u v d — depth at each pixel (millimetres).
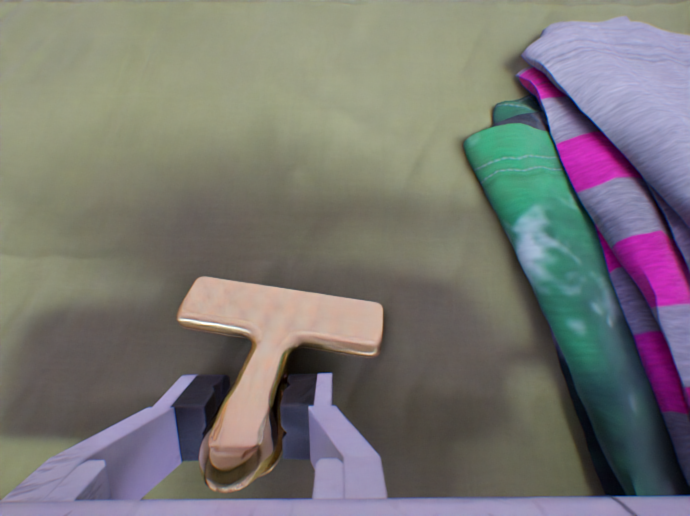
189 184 124
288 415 75
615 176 99
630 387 87
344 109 136
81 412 98
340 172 125
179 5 158
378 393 99
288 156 128
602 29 121
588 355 87
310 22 153
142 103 138
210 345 104
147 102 138
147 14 157
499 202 110
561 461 92
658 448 84
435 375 100
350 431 65
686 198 84
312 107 136
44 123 135
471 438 94
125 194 123
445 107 135
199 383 85
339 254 114
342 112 135
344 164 127
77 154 129
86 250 115
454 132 131
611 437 81
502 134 112
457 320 106
